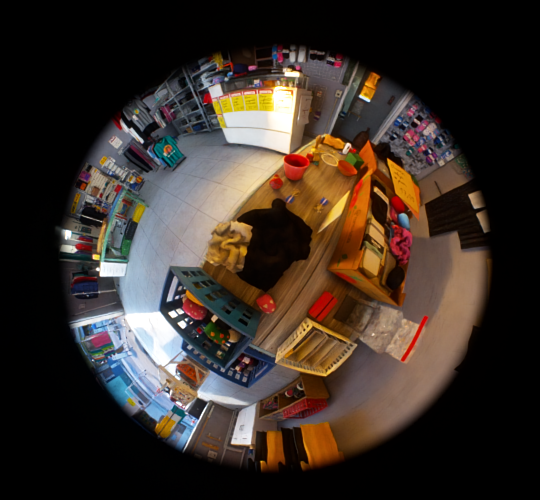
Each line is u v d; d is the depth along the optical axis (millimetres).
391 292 278
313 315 334
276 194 407
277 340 357
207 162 1179
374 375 368
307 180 417
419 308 378
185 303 265
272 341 356
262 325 363
